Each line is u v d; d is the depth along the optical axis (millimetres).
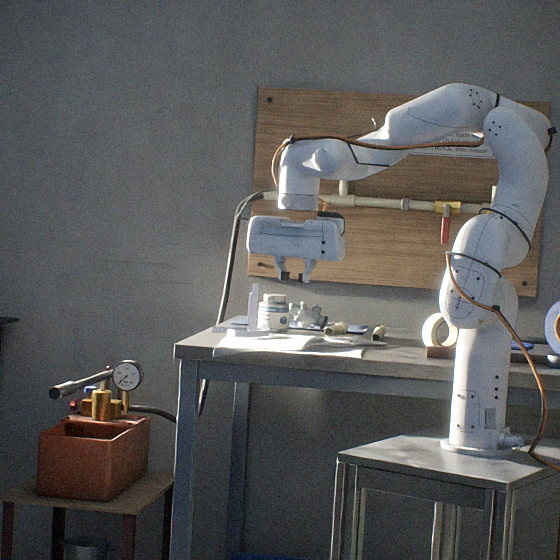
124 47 3625
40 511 3754
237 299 3625
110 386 3697
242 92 3583
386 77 3522
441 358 2998
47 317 3711
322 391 3606
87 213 3673
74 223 3681
